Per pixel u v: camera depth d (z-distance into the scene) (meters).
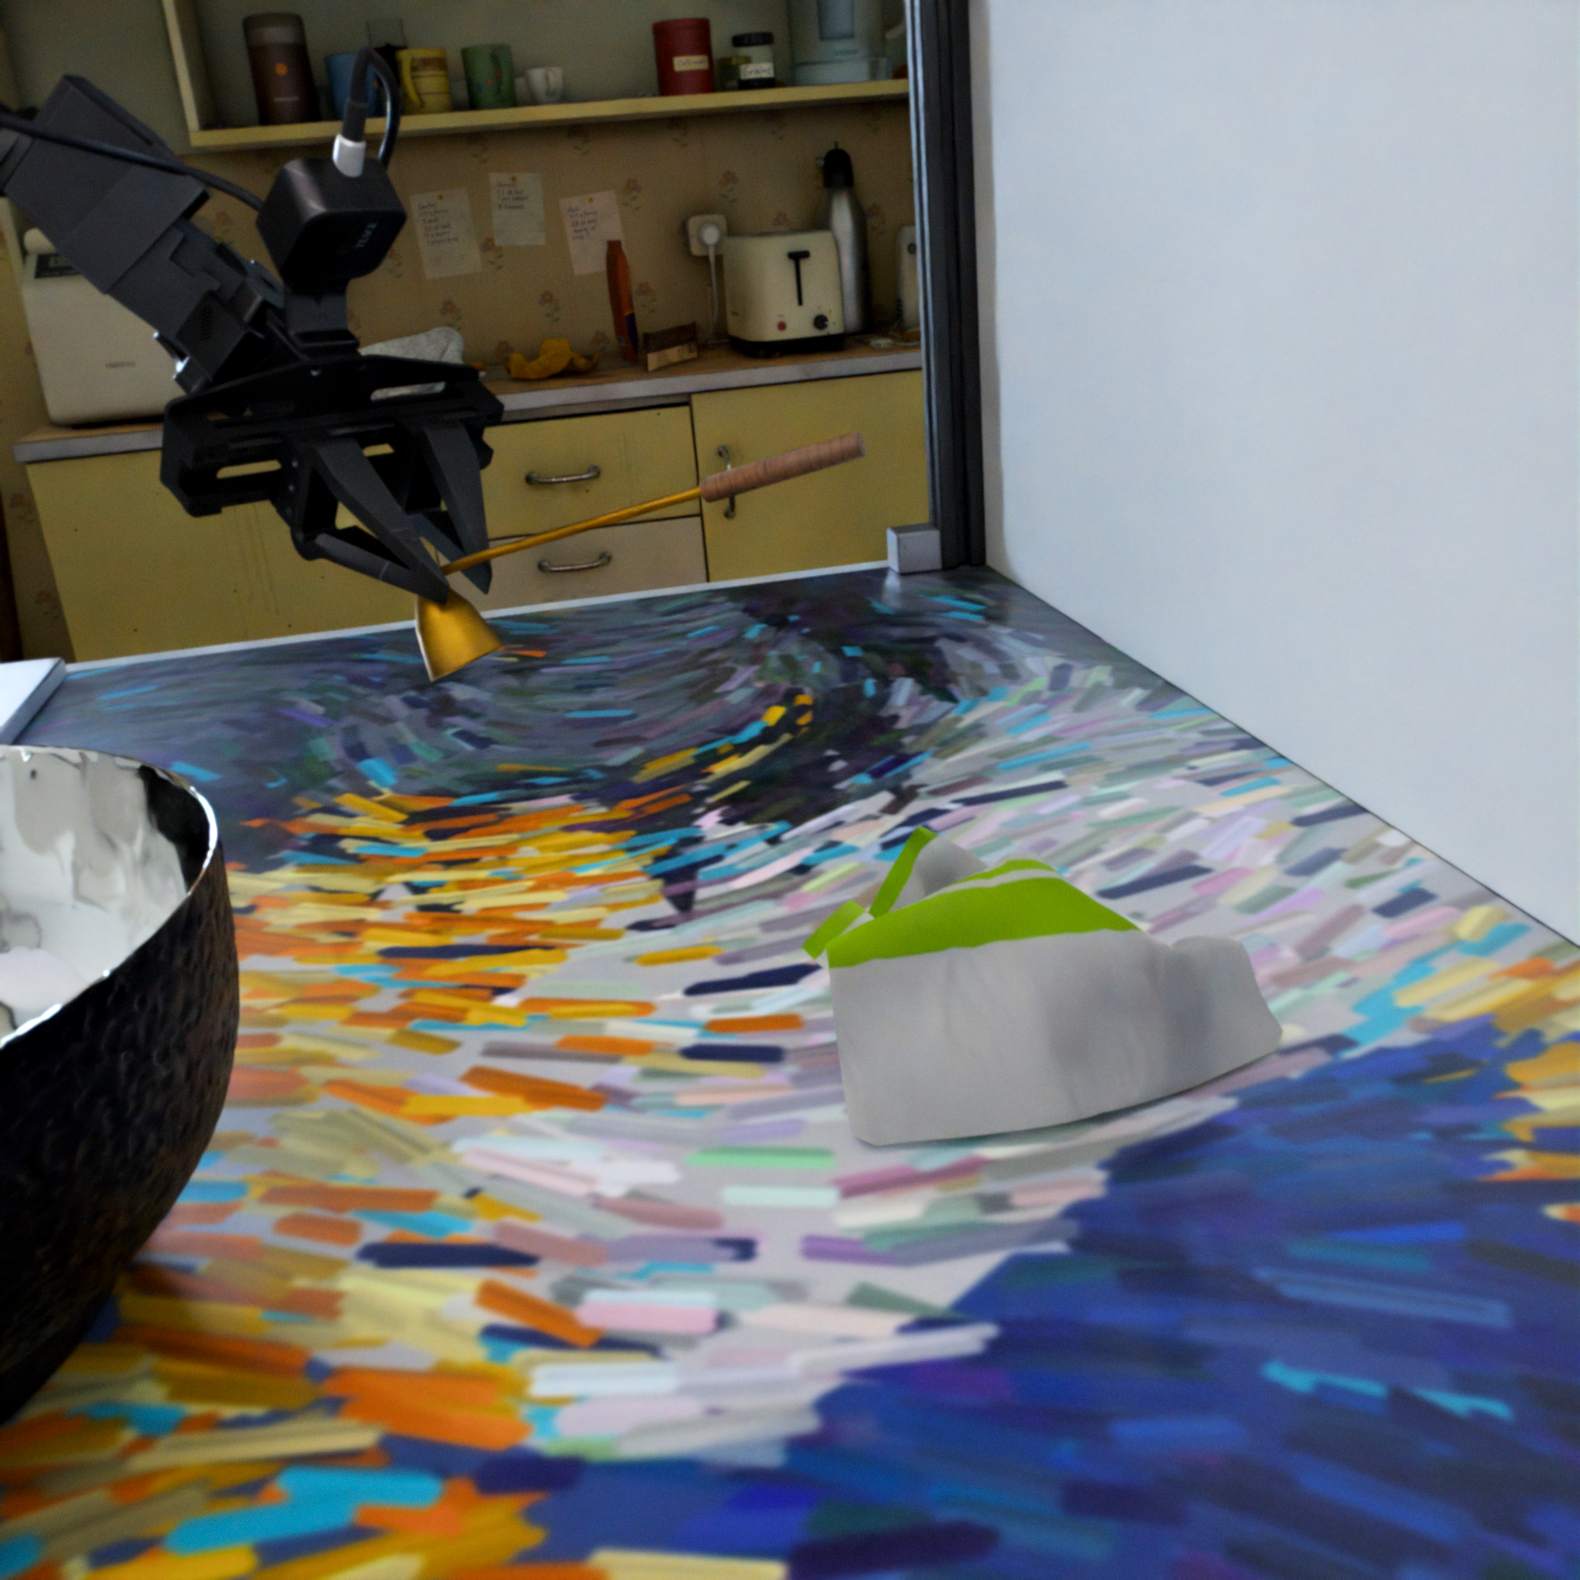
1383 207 0.526
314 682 0.876
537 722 0.776
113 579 2.357
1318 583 0.604
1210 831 0.588
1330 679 0.606
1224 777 0.637
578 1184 0.408
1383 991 0.468
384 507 0.621
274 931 0.570
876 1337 0.346
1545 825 0.490
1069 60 0.763
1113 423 0.776
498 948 0.542
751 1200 0.396
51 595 2.776
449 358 2.435
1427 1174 0.384
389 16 2.553
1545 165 0.446
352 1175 0.420
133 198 0.672
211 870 0.353
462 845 0.633
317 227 0.604
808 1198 0.395
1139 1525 0.293
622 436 2.435
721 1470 0.313
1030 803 0.627
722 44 2.669
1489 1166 0.385
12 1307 0.295
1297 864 0.555
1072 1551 0.288
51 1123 0.293
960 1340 0.343
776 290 2.471
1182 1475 0.303
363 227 0.619
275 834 0.661
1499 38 0.457
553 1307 0.364
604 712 0.783
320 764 0.742
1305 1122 0.409
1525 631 0.486
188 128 2.552
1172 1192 0.386
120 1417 0.341
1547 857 0.492
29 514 2.721
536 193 2.700
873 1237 0.378
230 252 0.695
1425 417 0.520
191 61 2.371
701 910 0.558
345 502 0.618
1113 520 0.794
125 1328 0.369
